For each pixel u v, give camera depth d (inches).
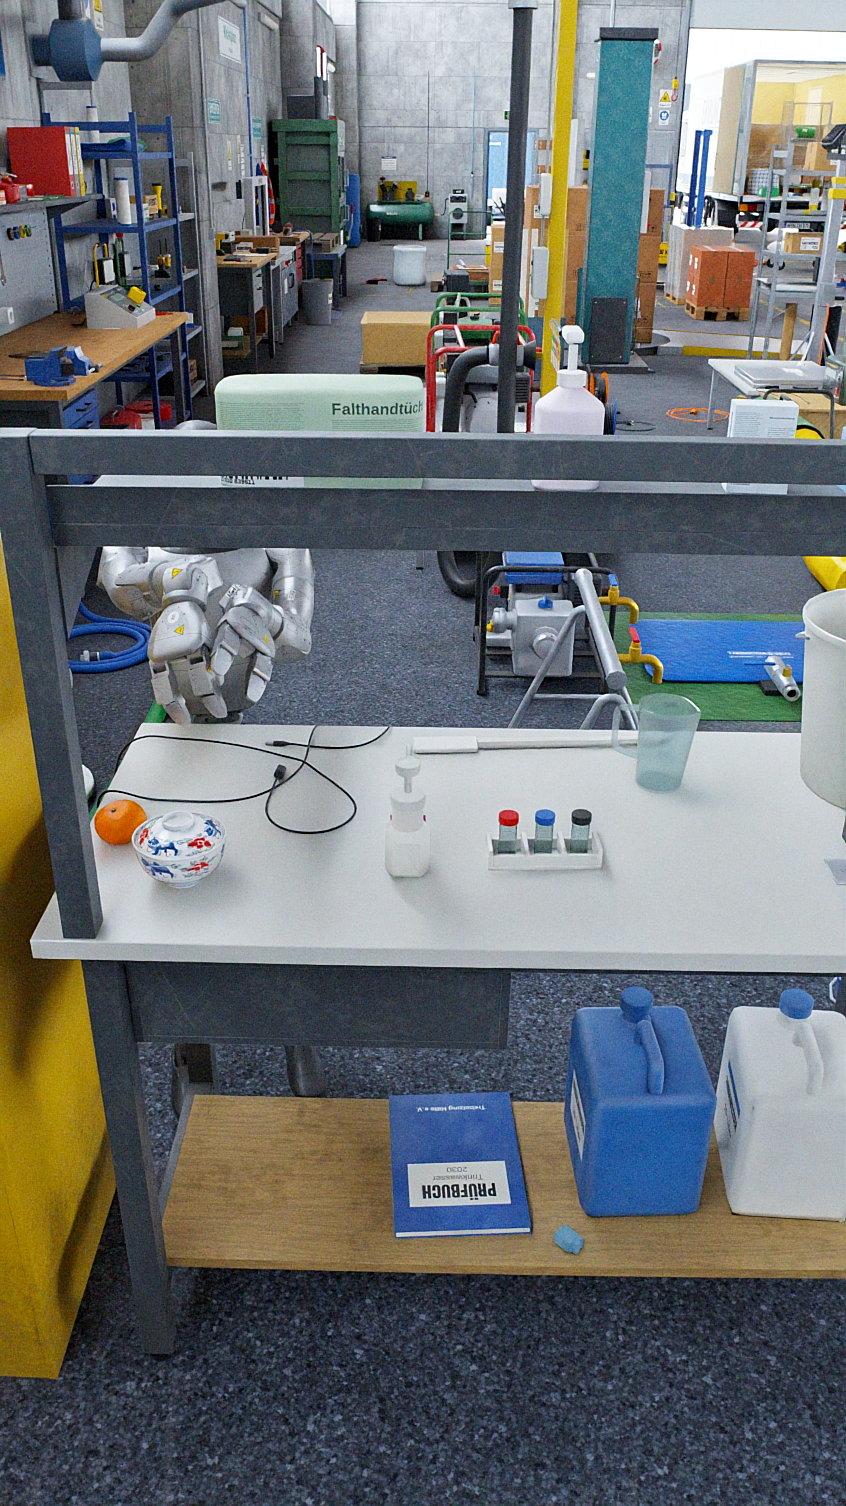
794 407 51.47
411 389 50.00
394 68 925.52
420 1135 79.18
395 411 50.08
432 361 194.71
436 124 943.27
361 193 967.72
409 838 59.34
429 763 71.87
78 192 231.09
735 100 890.91
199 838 58.17
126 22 311.60
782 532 47.81
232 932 56.31
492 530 48.02
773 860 62.36
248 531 48.23
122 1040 60.79
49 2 250.98
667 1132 70.15
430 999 60.65
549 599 166.00
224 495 47.57
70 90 267.33
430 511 47.71
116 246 280.67
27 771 65.35
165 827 58.34
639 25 908.26
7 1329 69.49
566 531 47.98
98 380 199.72
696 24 904.44
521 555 166.73
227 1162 77.71
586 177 958.80
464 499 47.46
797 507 47.32
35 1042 67.21
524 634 159.43
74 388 180.23
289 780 69.81
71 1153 74.23
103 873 60.75
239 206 497.05
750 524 47.68
